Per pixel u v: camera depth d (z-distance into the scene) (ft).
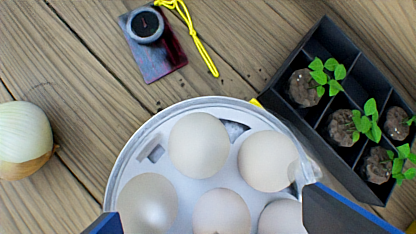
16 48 0.797
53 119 0.769
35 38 0.814
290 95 0.769
